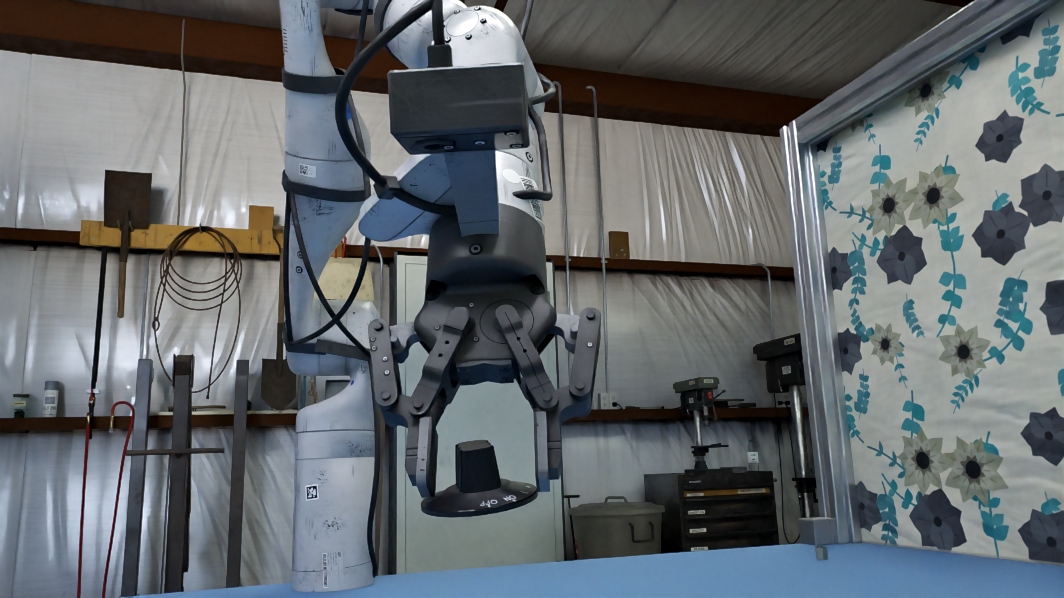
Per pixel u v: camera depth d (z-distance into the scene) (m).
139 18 4.743
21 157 4.578
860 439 1.176
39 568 4.202
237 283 4.499
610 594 0.779
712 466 5.531
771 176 6.191
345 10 0.830
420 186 0.471
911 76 1.069
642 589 0.803
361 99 5.290
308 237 0.871
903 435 1.099
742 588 0.789
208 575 4.440
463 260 0.459
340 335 0.920
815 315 1.222
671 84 5.834
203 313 4.706
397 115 0.383
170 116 4.881
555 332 0.470
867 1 5.006
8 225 4.508
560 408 0.429
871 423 1.156
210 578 4.440
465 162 0.434
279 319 4.506
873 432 1.152
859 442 1.178
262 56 4.927
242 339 4.745
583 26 5.047
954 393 1.021
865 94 1.135
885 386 1.133
